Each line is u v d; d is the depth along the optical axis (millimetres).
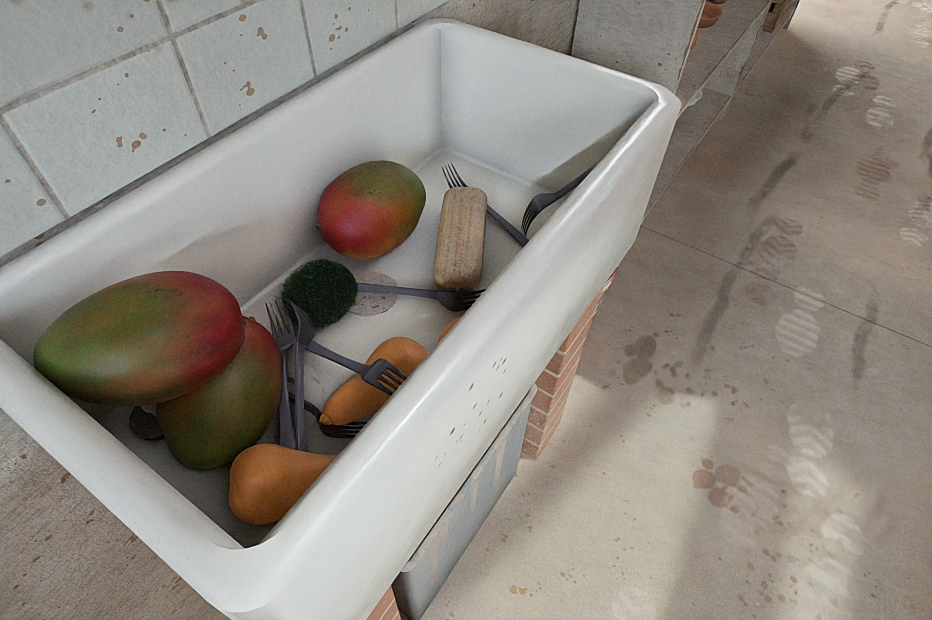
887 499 1160
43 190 456
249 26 545
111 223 487
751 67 2138
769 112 2118
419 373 388
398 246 741
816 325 1455
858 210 1757
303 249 713
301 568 313
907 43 2514
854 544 1100
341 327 652
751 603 1029
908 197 1804
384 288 677
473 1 851
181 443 494
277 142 598
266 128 584
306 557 316
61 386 402
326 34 630
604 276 711
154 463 542
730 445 1232
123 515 328
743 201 1775
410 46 714
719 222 1708
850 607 1028
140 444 554
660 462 1203
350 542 360
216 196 563
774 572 1064
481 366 431
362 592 434
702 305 1492
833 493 1166
